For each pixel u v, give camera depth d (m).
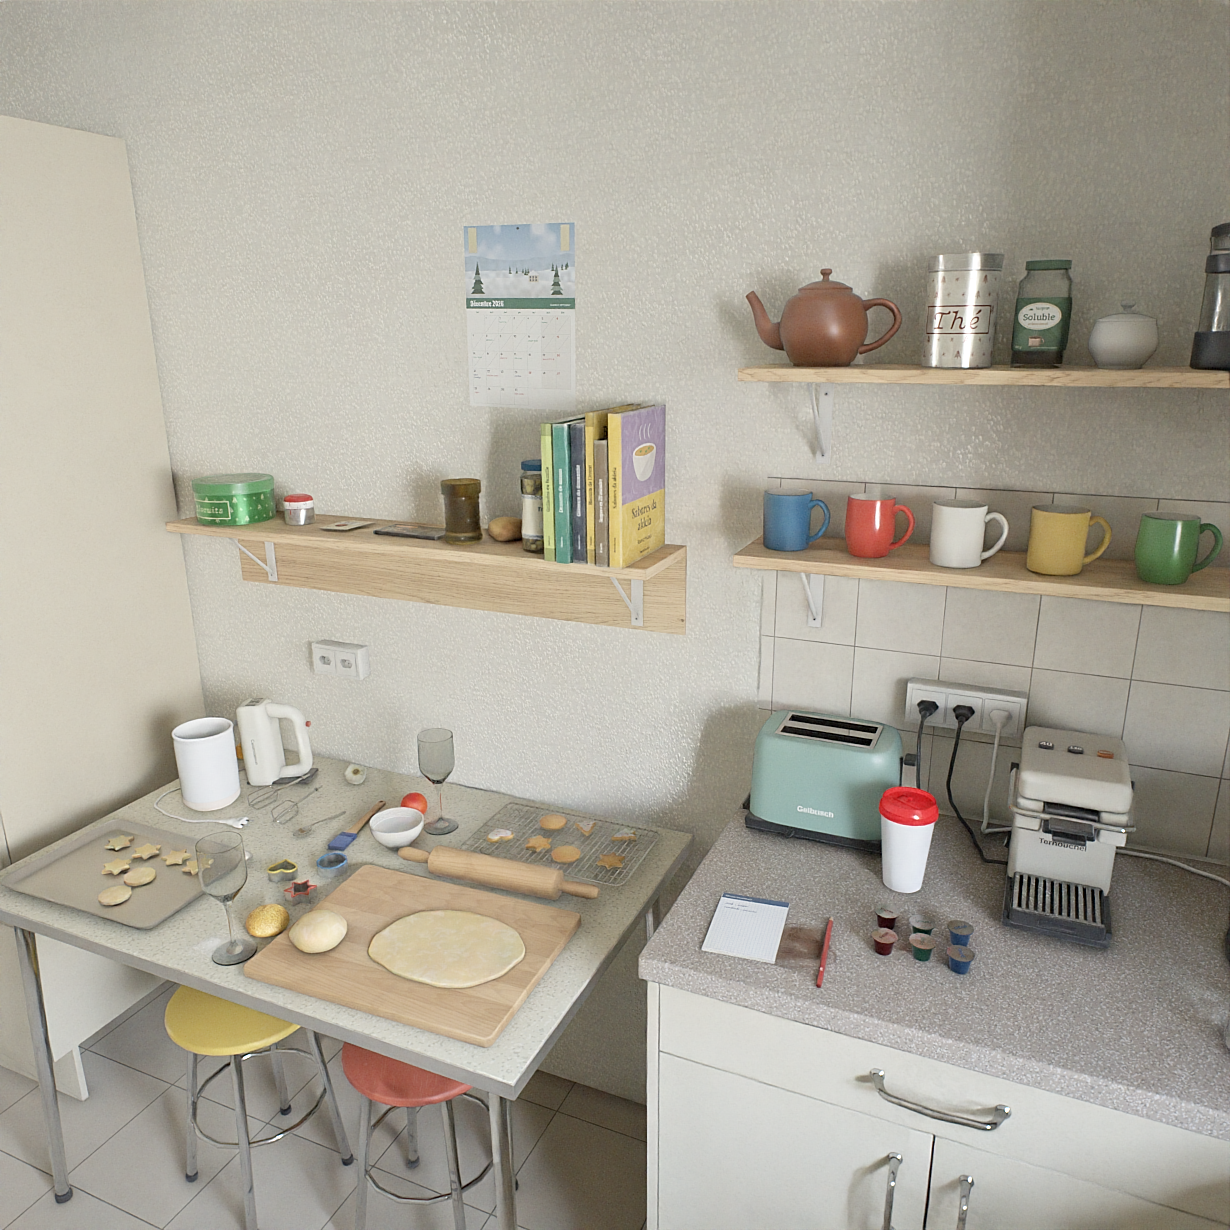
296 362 2.119
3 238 1.917
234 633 2.422
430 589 2.124
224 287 2.145
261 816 2.092
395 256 1.949
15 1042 2.238
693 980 1.354
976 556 1.494
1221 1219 1.171
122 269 2.165
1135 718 1.604
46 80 2.193
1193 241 1.406
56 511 2.083
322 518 2.151
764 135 1.605
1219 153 1.366
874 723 1.715
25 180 1.944
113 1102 2.307
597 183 1.741
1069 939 1.396
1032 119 1.446
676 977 1.365
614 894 1.793
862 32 1.506
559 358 1.861
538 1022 1.466
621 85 1.677
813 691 1.823
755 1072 1.397
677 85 1.640
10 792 2.058
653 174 1.696
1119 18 1.372
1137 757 1.619
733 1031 1.393
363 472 2.125
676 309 1.744
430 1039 1.433
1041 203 1.470
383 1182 2.085
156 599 2.347
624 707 2.014
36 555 2.053
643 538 1.755
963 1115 1.277
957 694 1.673
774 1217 1.455
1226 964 1.356
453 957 1.578
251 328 2.145
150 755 2.381
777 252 1.646
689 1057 1.439
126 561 2.258
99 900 1.771
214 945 1.655
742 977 1.338
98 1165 2.134
